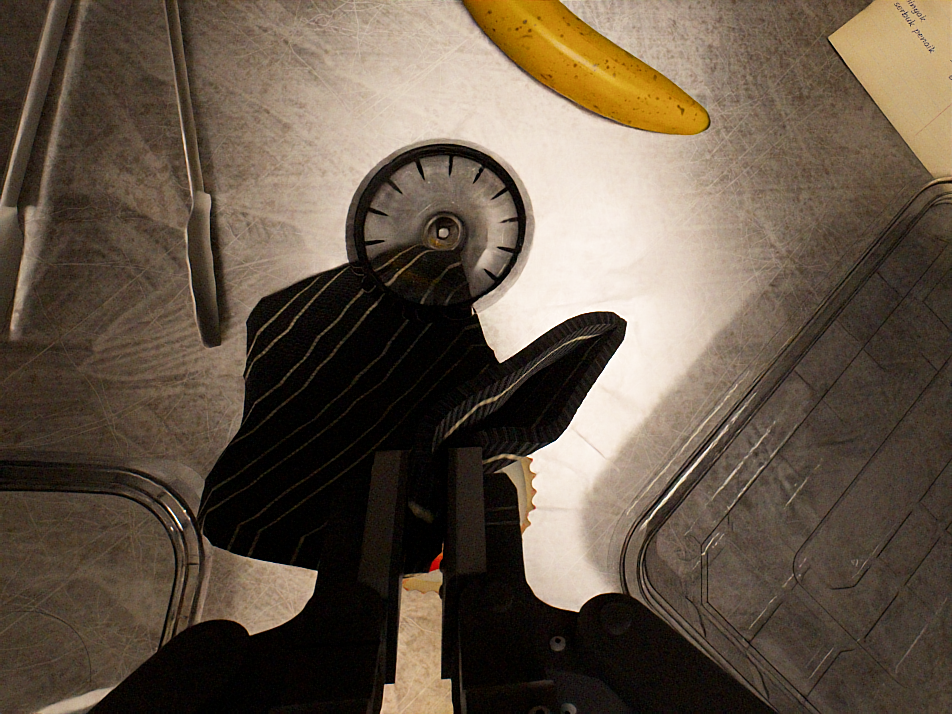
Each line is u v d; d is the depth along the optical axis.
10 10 0.346
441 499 0.168
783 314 0.403
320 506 0.211
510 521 0.158
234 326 0.347
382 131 0.373
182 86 0.340
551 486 0.365
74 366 0.330
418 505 0.162
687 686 0.122
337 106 0.371
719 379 0.391
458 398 0.180
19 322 0.328
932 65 0.445
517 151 0.386
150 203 0.347
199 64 0.360
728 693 0.121
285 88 0.367
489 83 0.388
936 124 0.440
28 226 0.335
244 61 0.365
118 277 0.339
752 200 0.409
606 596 0.137
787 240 0.410
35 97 0.333
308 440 0.253
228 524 0.212
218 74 0.361
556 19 0.366
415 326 0.301
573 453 0.370
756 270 0.404
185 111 0.338
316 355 0.297
